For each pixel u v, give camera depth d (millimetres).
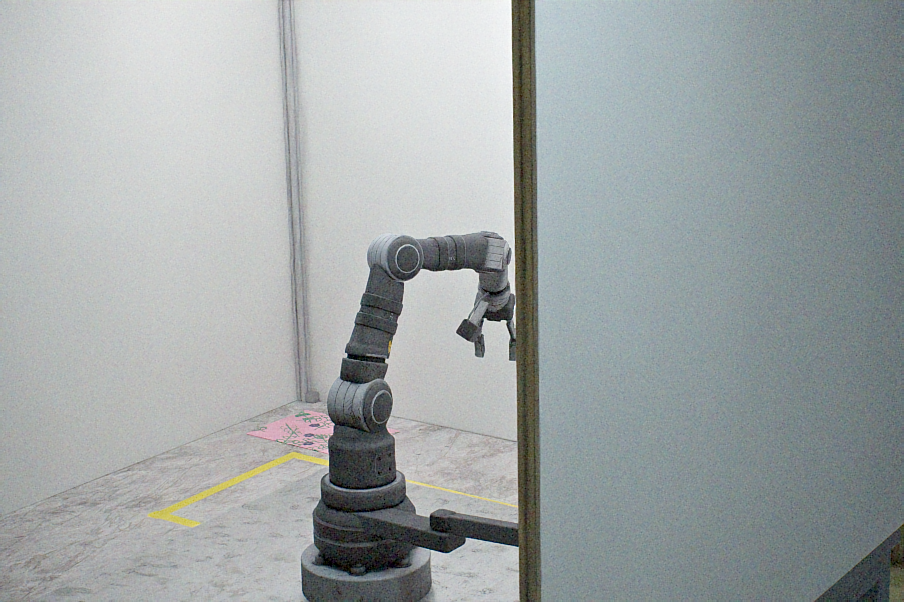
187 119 2675
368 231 2832
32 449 2492
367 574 2086
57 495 2540
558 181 1472
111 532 2388
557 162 1467
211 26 2694
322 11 2790
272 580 2186
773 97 1819
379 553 2083
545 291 1477
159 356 2689
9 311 2424
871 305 2141
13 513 2469
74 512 2468
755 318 1851
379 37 2730
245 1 2752
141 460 2685
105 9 2503
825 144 1953
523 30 1425
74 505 2497
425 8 2664
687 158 1669
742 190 1783
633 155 1578
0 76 2358
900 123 2146
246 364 2866
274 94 2839
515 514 2398
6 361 2431
